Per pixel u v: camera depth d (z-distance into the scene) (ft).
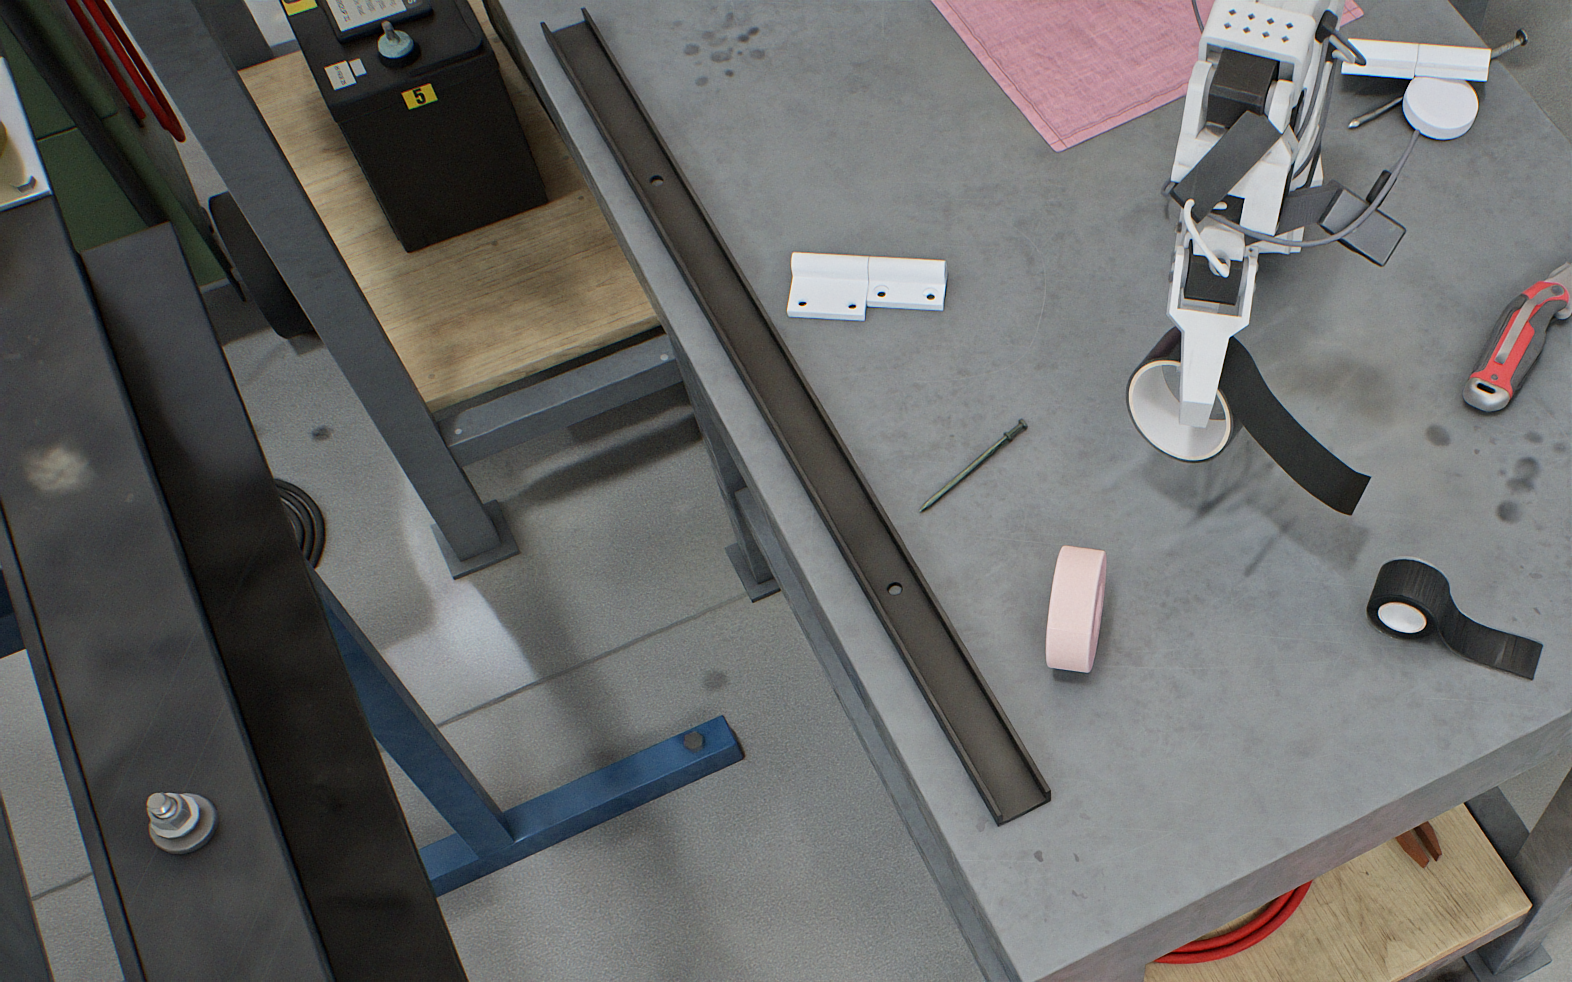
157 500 2.548
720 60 3.748
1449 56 3.702
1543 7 7.466
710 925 5.510
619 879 5.573
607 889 5.557
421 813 5.661
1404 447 3.329
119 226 5.765
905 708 3.052
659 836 5.643
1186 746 3.031
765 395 3.333
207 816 2.309
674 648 5.958
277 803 3.273
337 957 3.140
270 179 4.446
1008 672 3.089
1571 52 7.347
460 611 6.004
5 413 2.610
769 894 5.562
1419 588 3.022
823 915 5.534
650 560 6.114
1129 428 3.334
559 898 5.540
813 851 5.632
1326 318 3.466
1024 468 3.287
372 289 5.792
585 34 3.756
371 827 3.255
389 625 5.973
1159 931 2.996
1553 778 5.810
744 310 3.425
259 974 2.227
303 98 6.172
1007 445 3.310
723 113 3.679
